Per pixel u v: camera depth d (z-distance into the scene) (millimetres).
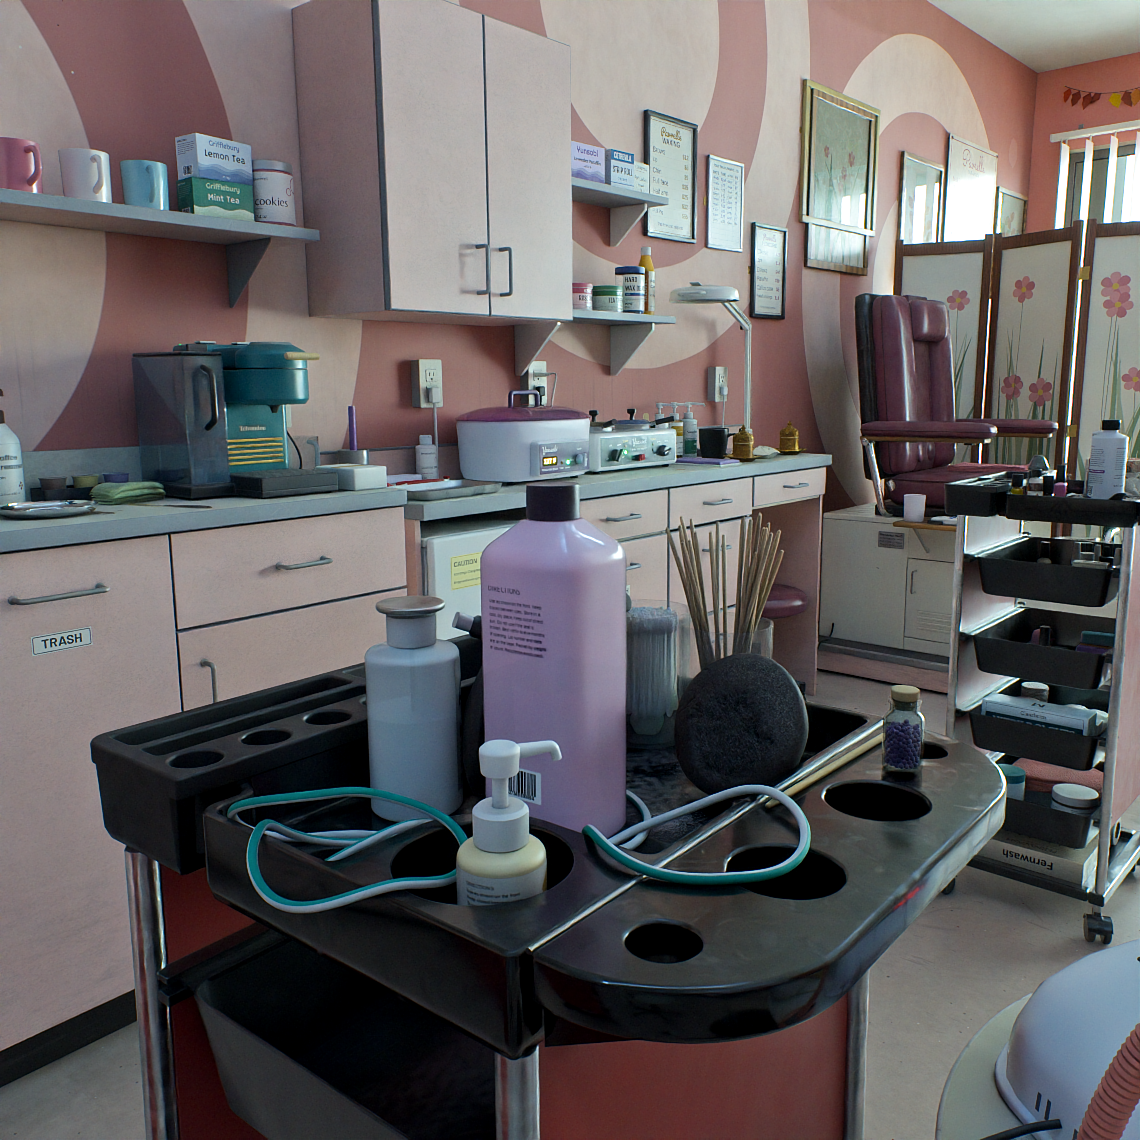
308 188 2263
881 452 3847
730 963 406
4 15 1812
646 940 439
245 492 1925
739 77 3502
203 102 2094
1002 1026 658
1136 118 5318
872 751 636
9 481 1778
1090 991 585
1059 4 4582
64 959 1654
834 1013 709
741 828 527
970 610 2210
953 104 4827
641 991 391
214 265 2146
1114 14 4725
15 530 1516
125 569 1658
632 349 3081
